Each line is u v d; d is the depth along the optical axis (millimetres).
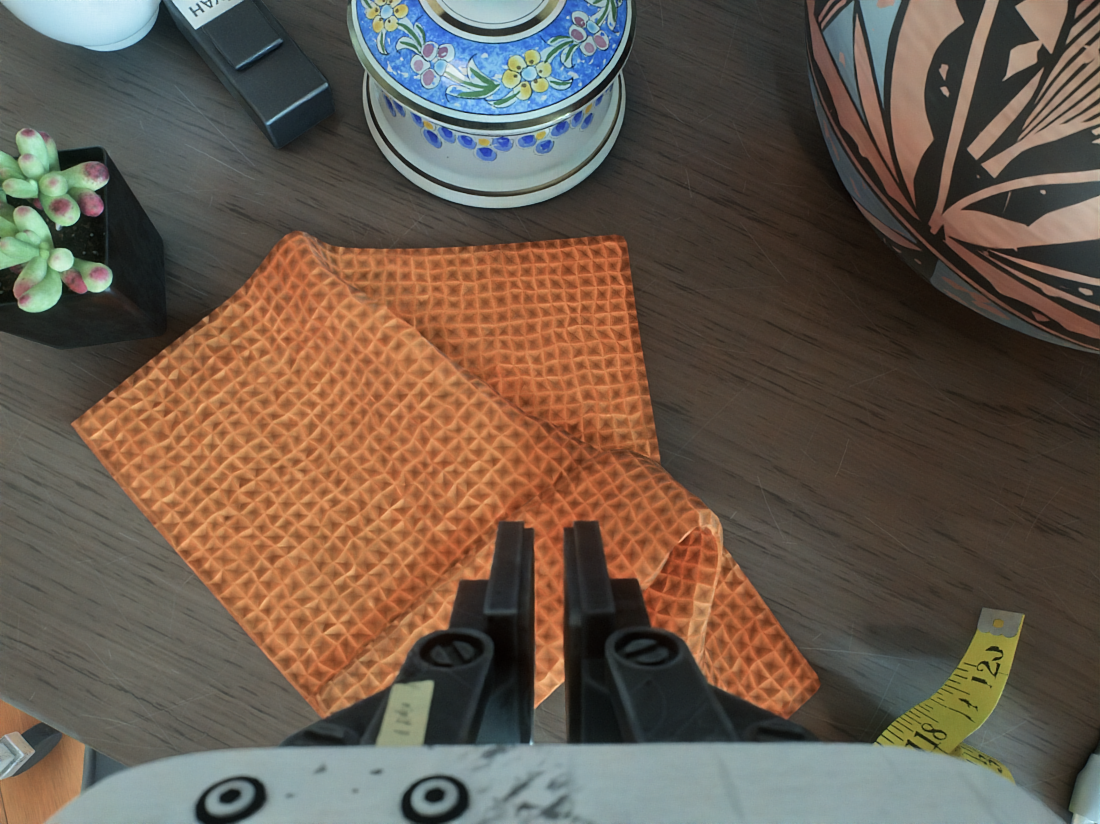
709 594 249
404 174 313
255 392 288
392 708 89
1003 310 225
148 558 273
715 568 249
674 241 317
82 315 256
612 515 261
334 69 328
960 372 311
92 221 250
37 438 281
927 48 190
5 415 283
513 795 64
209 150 315
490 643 104
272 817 62
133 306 261
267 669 267
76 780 917
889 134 206
